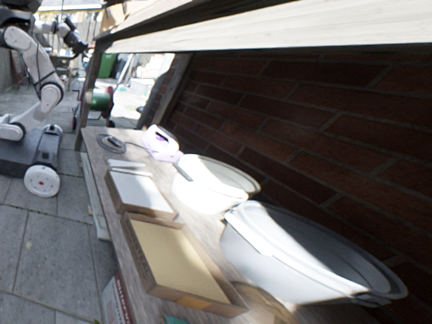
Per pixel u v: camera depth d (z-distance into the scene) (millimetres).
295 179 441
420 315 283
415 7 91
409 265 295
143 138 930
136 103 2431
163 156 740
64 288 502
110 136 920
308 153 424
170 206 480
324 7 123
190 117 799
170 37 292
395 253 308
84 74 4830
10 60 3156
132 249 403
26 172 823
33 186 817
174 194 584
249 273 361
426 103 296
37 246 610
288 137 463
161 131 799
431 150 288
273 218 398
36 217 719
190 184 517
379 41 100
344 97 380
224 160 624
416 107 303
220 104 661
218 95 673
